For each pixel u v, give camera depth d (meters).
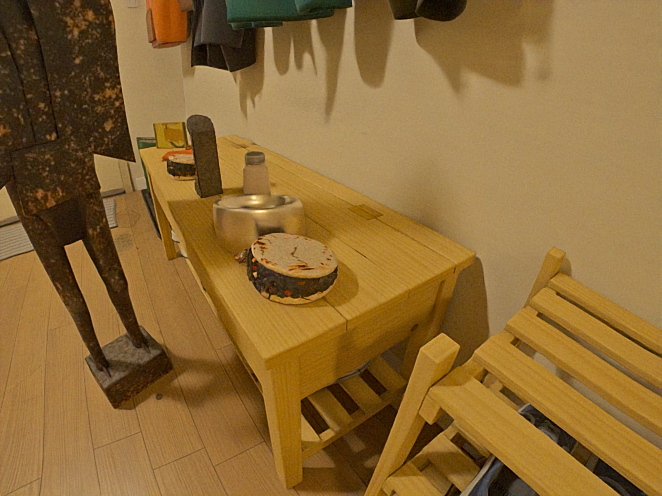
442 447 0.375
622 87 0.264
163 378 0.785
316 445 0.545
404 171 0.599
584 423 0.196
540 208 0.400
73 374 0.755
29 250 1.283
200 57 0.993
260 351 0.319
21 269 1.159
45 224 0.479
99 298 1.042
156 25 1.280
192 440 0.646
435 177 0.542
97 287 1.094
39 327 0.887
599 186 0.321
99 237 0.566
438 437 0.388
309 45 0.718
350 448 0.651
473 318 0.553
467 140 0.468
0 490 0.485
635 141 0.270
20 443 0.560
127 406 0.699
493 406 0.221
